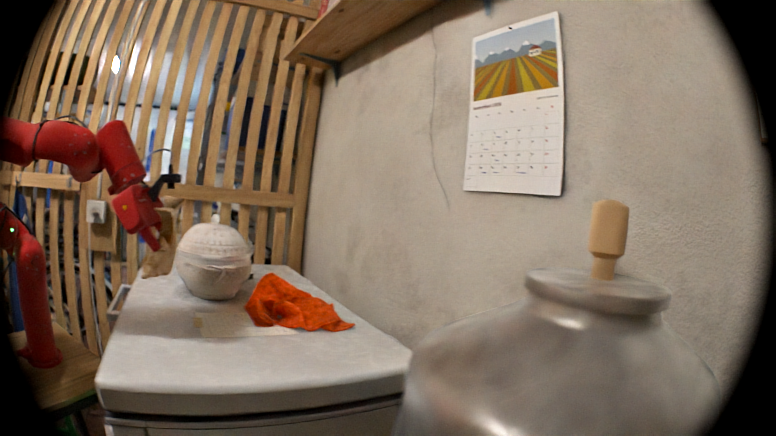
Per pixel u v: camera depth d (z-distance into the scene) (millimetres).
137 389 376
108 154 498
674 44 343
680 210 363
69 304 1024
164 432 393
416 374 277
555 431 166
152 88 1170
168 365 463
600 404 172
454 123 790
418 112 914
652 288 249
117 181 511
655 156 395
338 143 1334
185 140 4345
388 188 1016
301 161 1529
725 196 295
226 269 819
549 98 562
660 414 148
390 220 1004
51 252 973
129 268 1190
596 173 490
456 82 789
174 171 1270
